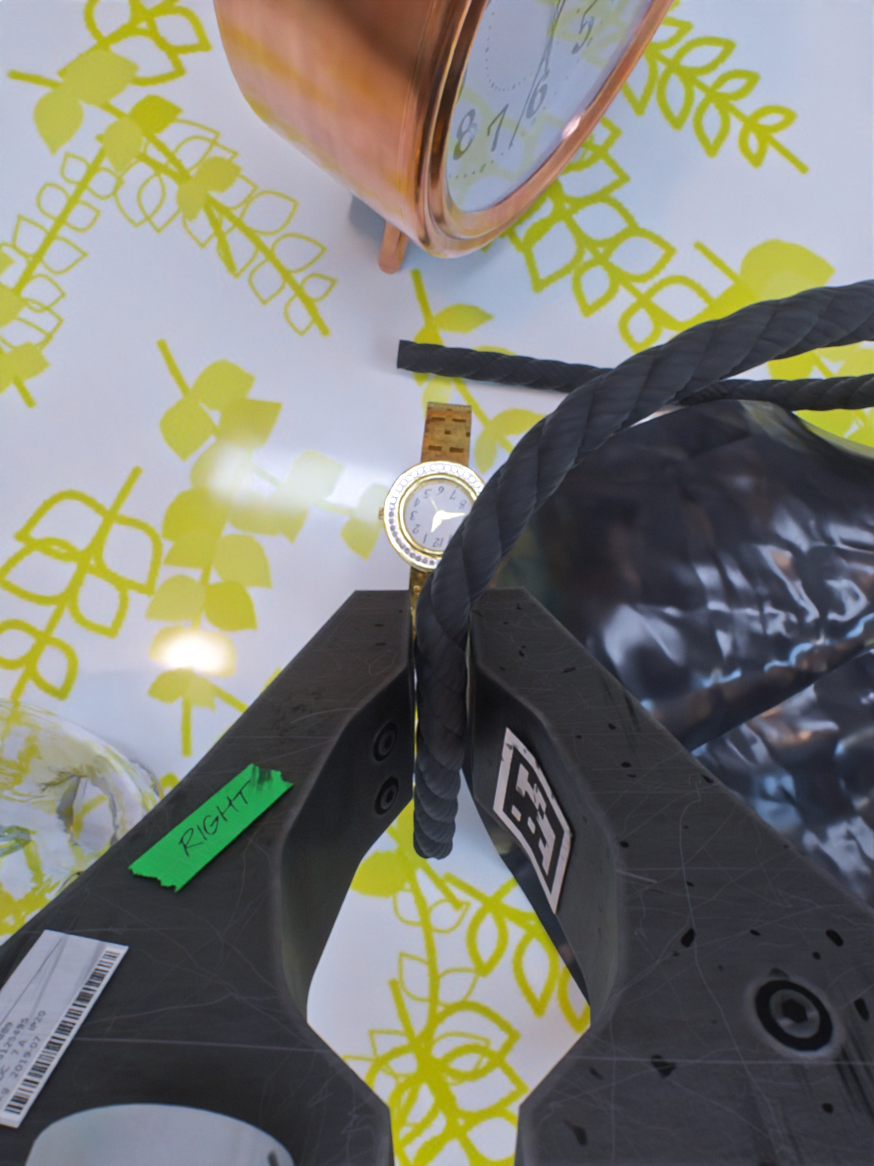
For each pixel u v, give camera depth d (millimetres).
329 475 207
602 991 72
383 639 103
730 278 211
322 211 211
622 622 157
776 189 213
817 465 165
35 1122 52
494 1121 197
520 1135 52
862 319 98
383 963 199
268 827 74
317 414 208
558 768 85
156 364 208
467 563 102
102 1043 57
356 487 207
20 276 209
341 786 89
